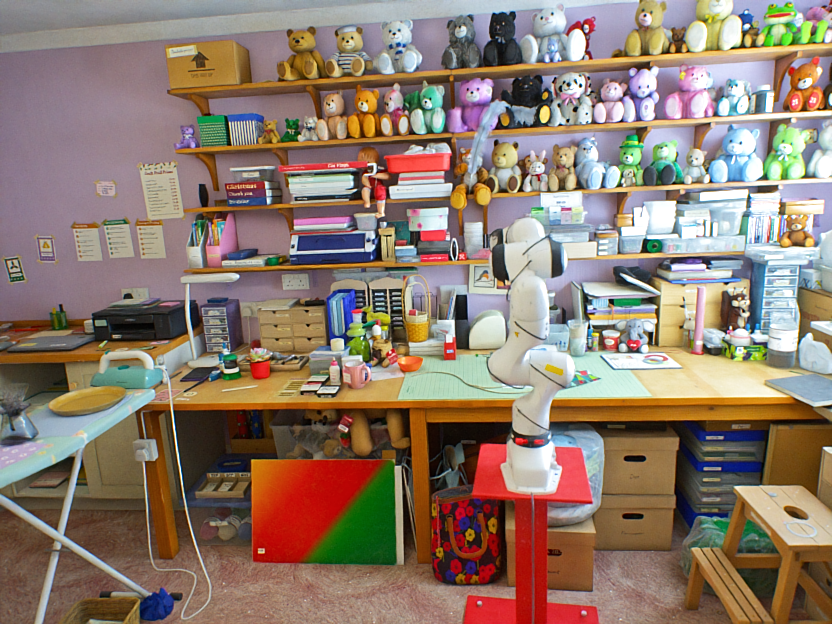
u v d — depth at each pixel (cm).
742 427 234.9
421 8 277.8
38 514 297.5
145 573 245.9
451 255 282.5
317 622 212.9
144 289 321.5
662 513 239.6
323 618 214.7
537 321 158.0
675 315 275.4
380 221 304.2
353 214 304.7
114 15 276.4
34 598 233.7
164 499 248.7
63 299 331.4
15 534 280.3
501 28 255.3
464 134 269.4
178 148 283.6
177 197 311.3
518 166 291.4
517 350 163.9
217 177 306.6
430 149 269.7
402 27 263.7
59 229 322.0
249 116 279.3
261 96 295.4
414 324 281.2
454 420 228.0
